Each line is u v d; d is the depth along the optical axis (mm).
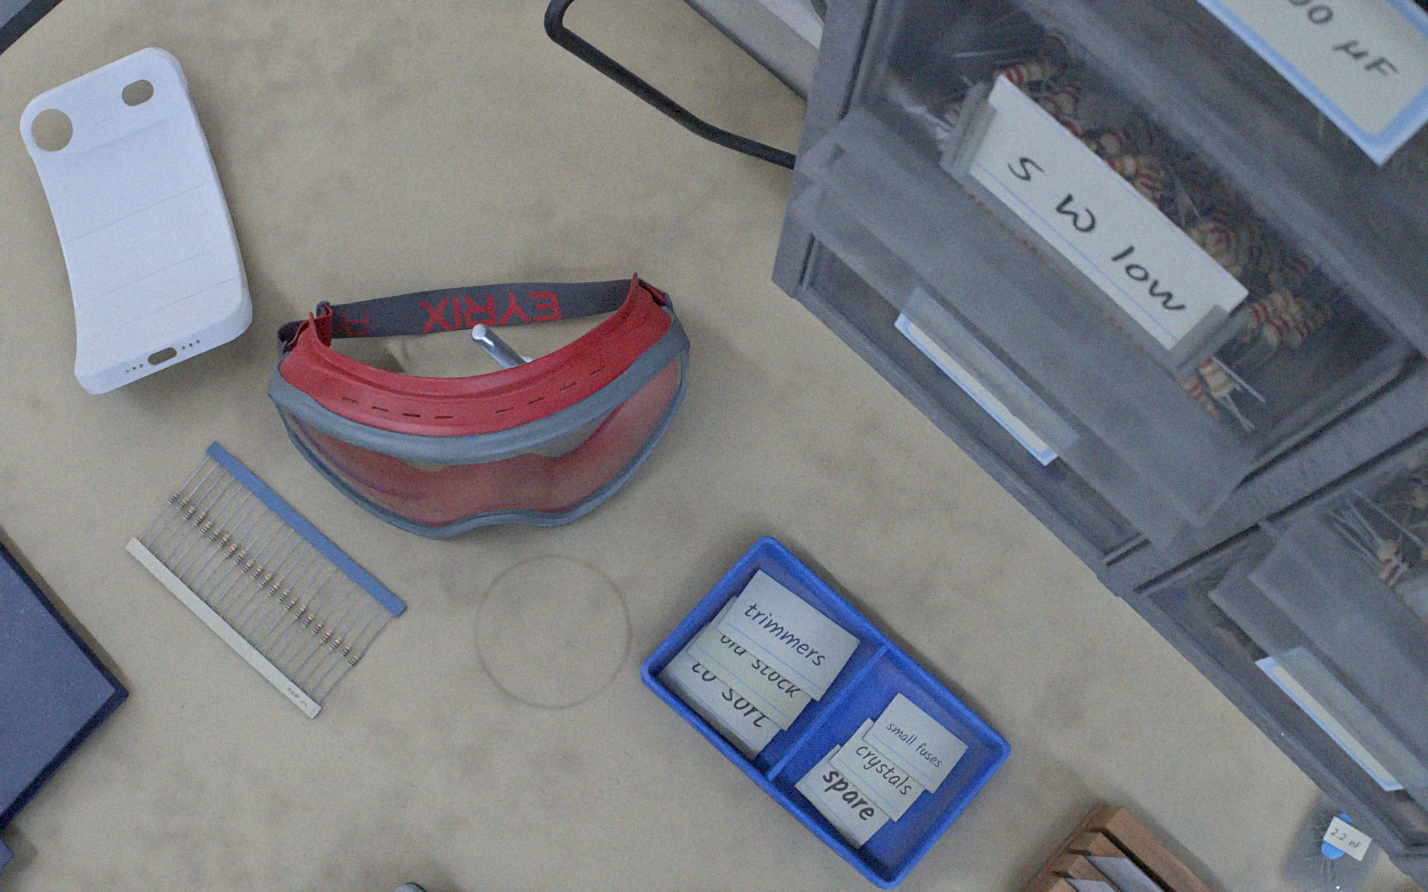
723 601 559
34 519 561
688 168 617
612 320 532
